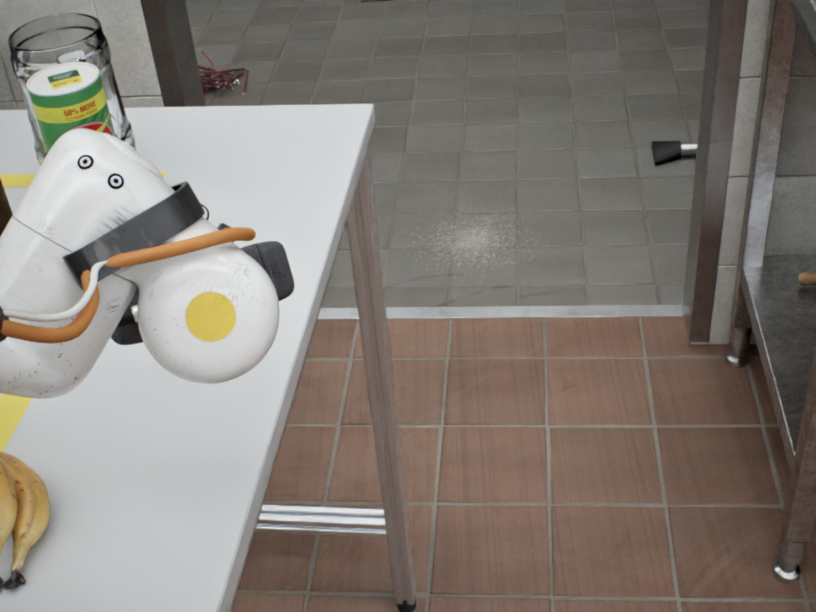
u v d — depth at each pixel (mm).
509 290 2515
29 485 798
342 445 2156
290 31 3795
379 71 3483
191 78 2104
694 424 2128
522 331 2393
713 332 2286
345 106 1306
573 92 3268
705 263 2182
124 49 2006
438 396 2247
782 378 1841
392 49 3606
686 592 1815
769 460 2038
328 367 2348
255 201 1149
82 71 1017
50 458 864
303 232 1095
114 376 939
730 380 2218
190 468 844
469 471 2073
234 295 571
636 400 2194
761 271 2081
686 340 2326
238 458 849
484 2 3864
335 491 2059
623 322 2390
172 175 1207
